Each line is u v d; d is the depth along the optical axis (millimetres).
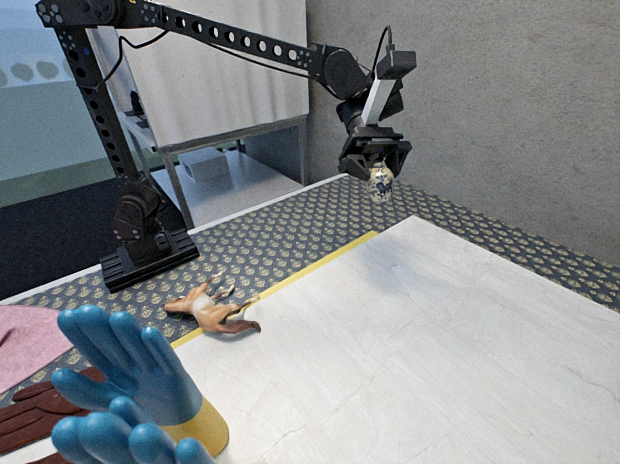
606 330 563
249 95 1793
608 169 1107
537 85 1176
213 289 701
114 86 2430
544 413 448
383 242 824
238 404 477
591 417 441
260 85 1812
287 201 1056
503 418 444
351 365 525
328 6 1834
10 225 2609
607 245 1199
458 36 1330
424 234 848
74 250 2254
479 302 632
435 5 1355
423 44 1466
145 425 185
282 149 2974
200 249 836
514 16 1149
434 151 1647
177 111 1581
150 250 727
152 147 1644
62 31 466
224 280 726
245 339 578
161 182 2676
